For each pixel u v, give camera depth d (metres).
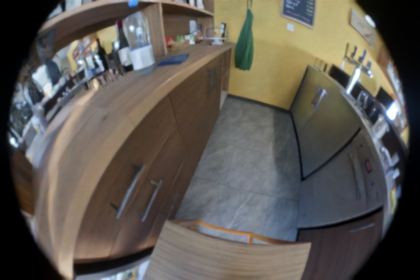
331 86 0.541
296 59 0.963
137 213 0.308
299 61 0.960
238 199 0.894
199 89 0.599
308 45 0.731
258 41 1.014
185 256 0.186
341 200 0.303
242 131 1.372
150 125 0.316
